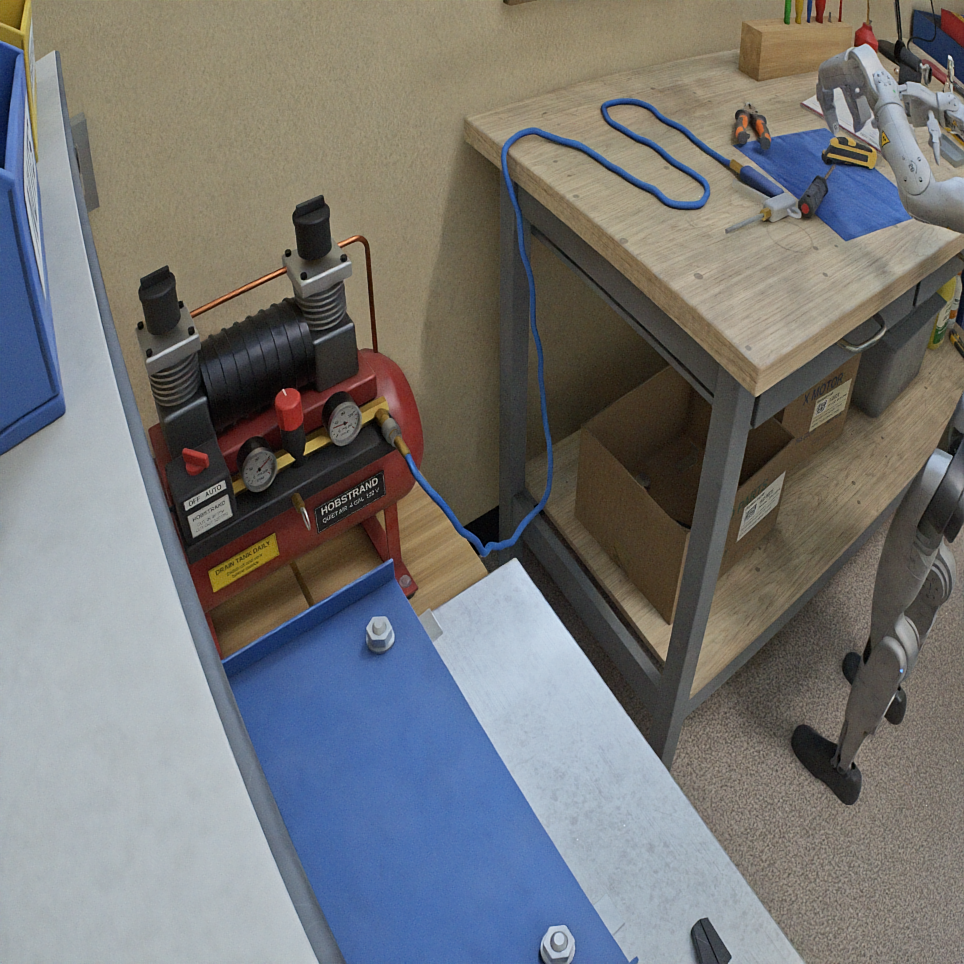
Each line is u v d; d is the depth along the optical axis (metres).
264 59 1.110
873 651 1.345
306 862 0.471
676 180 1.211
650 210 1.147
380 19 1.191
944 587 1.399
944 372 2.050
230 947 0.080
